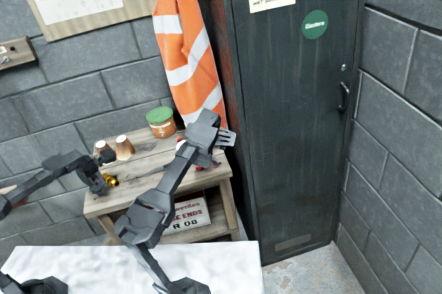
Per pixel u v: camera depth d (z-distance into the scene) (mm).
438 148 731
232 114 1042
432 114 723
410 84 769
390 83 847
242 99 908
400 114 841
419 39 697
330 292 1395
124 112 1412
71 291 1016
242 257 1032
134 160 1302
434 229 817
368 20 858
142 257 659
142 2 1145
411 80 762
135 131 1465
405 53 755
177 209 1371
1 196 806
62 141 1421
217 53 1000
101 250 1135
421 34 687
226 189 1257
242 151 1051
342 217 1412
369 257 1241
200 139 755
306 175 1189
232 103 983
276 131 1016
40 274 1084
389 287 1135
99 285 1023
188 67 955
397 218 983
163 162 1257
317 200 1306
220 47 921
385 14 789
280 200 1242
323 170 1197
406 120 822
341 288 1400
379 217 1092
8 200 797
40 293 938
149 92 1385
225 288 957
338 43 875
